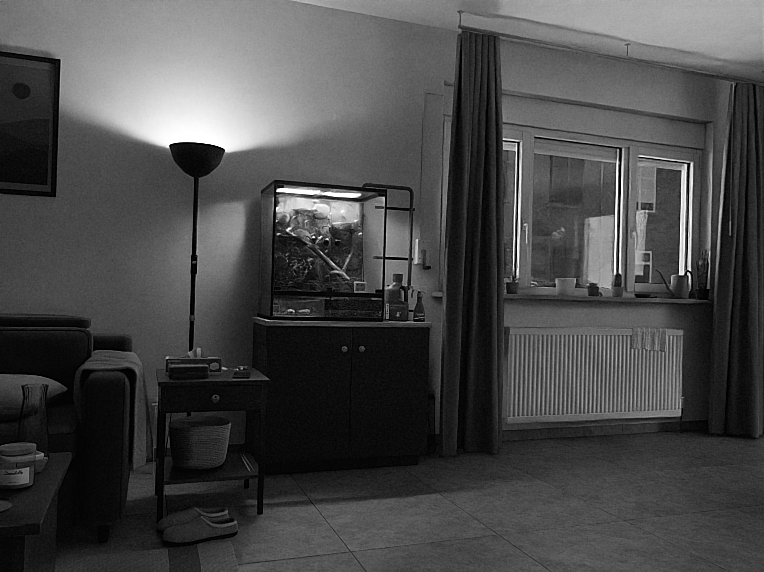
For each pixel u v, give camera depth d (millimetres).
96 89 3379
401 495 3010
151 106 3471
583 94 4421
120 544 2345
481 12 3814
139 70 3450
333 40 3816
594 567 2264
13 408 2258
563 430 4356
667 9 3705
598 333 4329
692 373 4750
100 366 2484
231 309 3615
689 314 4740
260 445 2698
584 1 3635
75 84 3345
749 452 4087
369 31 3893
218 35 3590
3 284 3233
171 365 2652
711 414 4479
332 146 3815
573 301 4394
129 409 2443
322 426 3312
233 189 3619
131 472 3255
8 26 3240
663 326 4658
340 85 3831
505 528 2620
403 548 2384
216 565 2177
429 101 4028
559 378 4226
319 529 2550
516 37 3931
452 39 4082
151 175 3471
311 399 3292
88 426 2280
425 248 3970
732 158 4542
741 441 4407
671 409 4544
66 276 3331
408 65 3980
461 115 3773
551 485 3241
